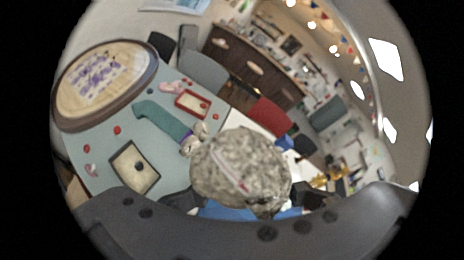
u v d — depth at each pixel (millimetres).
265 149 64
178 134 356
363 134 2438
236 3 1437
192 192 70
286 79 2127
